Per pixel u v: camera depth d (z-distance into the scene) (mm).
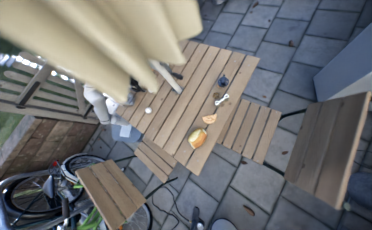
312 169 460
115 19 253
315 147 487
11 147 1228
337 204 353
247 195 1103
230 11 1779
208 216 1146
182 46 892
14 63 1061
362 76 756
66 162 1277
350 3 1308
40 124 1330
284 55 1361
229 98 674
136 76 270
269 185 1076
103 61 285
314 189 428
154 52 316
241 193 1120
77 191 1683
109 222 548
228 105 665
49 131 1431
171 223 1223
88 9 179
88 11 177
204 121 671
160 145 719
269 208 1033
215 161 1263
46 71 1224
